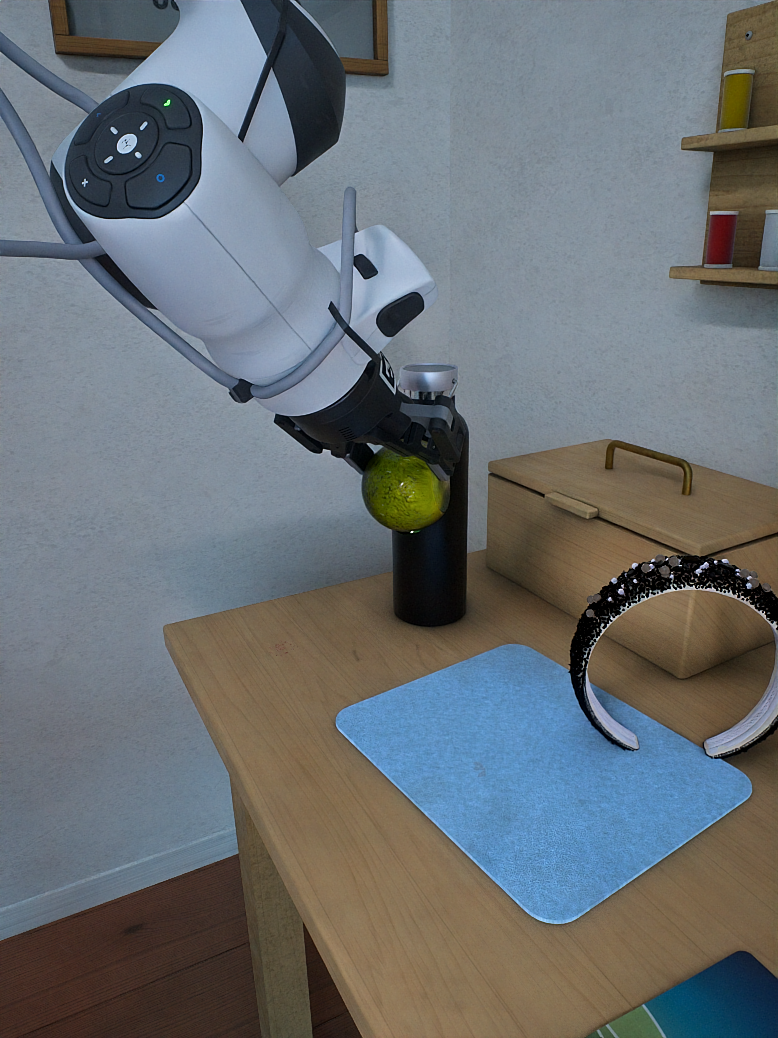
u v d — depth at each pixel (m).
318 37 0.405
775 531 0.646
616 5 0.876
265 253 0.361
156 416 1.135
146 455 1.145
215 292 0.360
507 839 0.474
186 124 0.324
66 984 1.187
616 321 0.970
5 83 0.925
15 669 1.148
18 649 1.142
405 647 0.704
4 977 1.199
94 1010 1.146
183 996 1.167
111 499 1.140
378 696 0.625
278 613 0.771
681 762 0.539
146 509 1.170
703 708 0.604
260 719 0.603
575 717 0.592
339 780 0.534
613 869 0.450
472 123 1.159
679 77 0.819
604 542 0.692
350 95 1.125
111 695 1.234
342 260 0.410
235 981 1.191
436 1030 0.363
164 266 0.343
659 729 0.575
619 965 0.393
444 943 0.409
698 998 0.373
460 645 0.705
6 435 1.046
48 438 1.073
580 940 0.408
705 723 0.586
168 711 1.291
